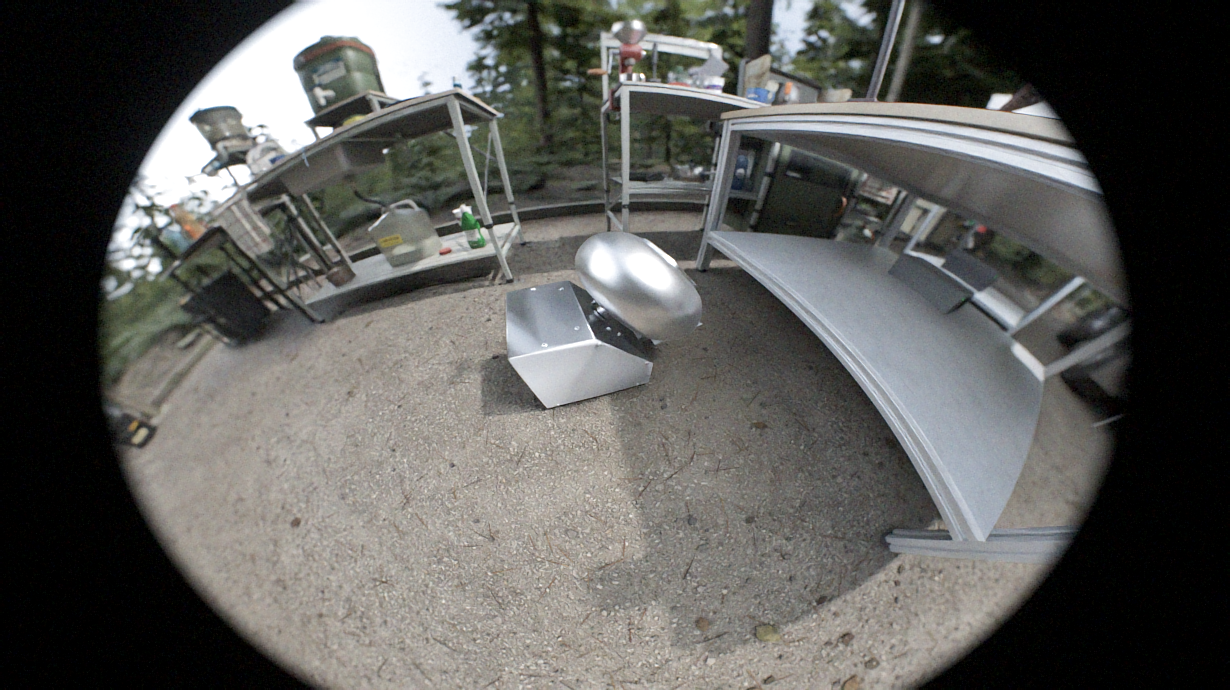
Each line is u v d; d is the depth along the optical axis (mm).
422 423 493
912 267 550
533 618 197
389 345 700
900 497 280
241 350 689
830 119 221
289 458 336
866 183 954
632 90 439
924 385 281
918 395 268
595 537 330
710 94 450
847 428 448
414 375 605
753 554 279
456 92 319
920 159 228
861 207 939
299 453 357
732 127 465
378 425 473
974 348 337
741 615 187
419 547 271
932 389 271
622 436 489
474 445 463
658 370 618
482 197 631
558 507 374
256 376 545
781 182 761
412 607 167
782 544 282
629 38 317
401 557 244
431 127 569
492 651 132
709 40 1358
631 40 324
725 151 548
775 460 421
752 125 399
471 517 341
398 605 161
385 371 612
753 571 252
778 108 295
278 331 819
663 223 1528
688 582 253
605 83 621
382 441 441
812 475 380
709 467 427
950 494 139
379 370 614
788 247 735
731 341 688
